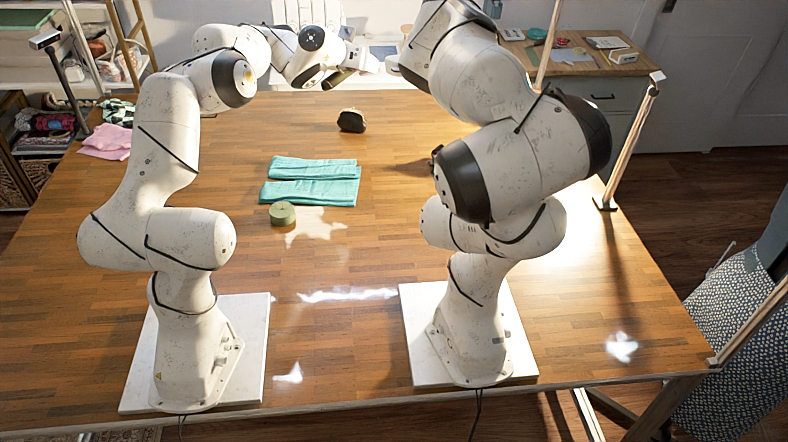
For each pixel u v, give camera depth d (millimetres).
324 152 1669
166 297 899
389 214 1459
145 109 853
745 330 1048
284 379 1064
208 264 848
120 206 820
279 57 1305
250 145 1680
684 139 3216
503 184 571
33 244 1313
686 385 1196
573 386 1130
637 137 1357
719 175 3134
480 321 1042
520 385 1078
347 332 1157
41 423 974
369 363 1101
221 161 1609
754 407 1346
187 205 1449
